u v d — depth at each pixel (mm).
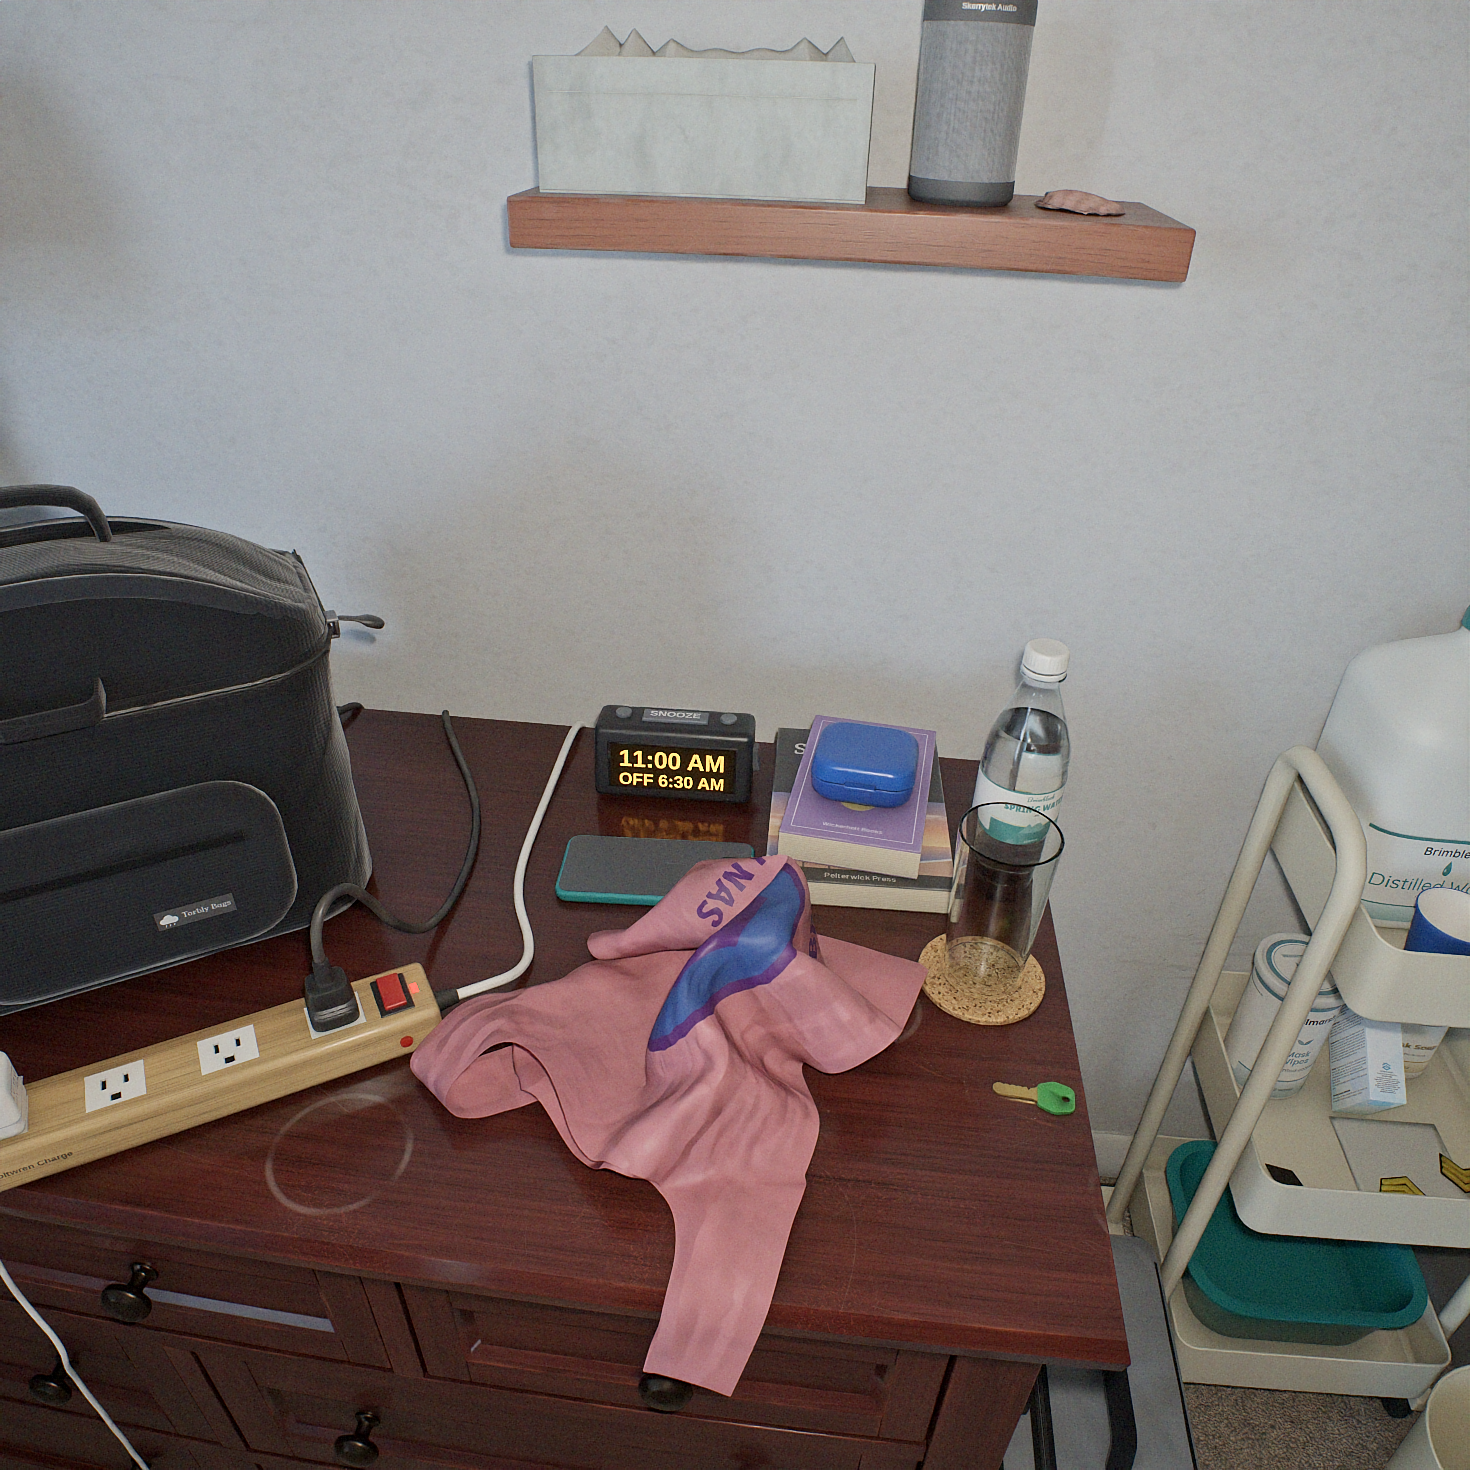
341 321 932
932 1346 547
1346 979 799
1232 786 1086
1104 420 904
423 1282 573
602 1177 610
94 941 672
